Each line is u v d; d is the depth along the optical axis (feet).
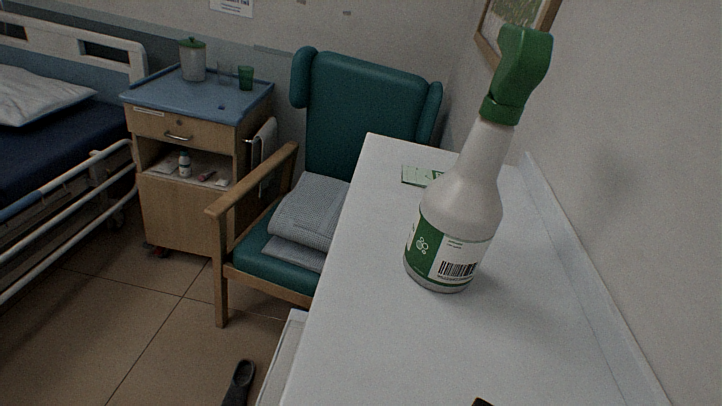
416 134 5.144
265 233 5.001
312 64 5.069
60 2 5.955
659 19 1.240
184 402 4.565
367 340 0.974
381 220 1.418
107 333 5.086
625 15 1.441
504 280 1.271
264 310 5.873
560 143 1.722
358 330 0.994
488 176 0.993
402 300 1.110
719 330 0.809
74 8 5.977
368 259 1.227
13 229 4.351
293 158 5.998
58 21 6.111
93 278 5.753
